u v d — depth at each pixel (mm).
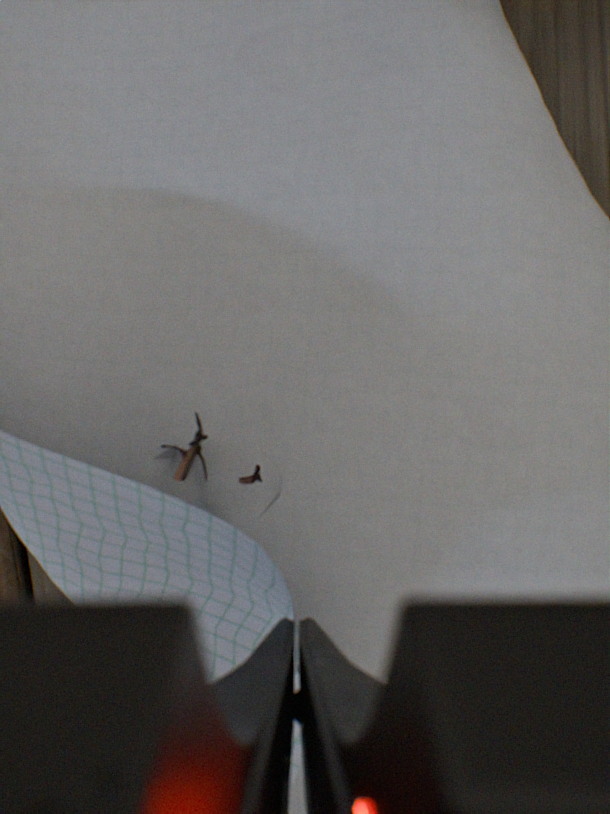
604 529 170
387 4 176
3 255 194
